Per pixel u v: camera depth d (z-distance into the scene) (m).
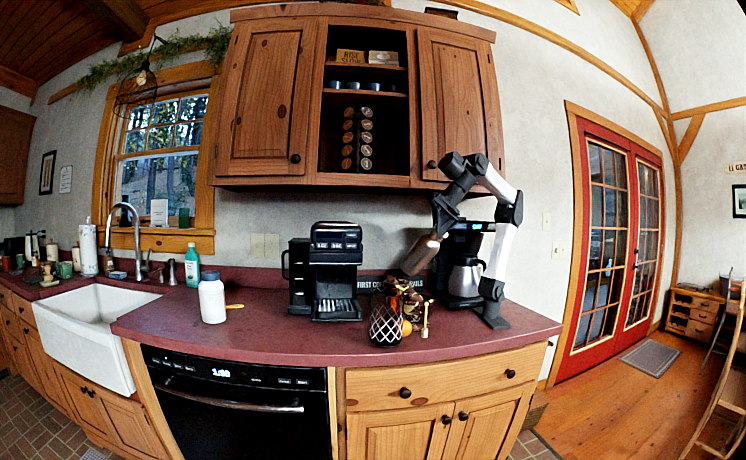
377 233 1.261
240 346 0.603
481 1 1.287
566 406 1.178
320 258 0.822
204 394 0.588
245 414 0.605
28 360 0.436
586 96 1.412
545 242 1.383
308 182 0.912
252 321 0.781
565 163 1.388
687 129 1.335
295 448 0.626
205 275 0.713
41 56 0.582
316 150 0.911
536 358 0.713
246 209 1.186
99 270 1.055
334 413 0.641
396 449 0.668
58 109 0.932
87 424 0.506
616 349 1.574
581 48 1.358
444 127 0.943
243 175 0.874
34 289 0.494
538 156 1.357
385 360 0.627
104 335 0.512
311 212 1.223
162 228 1.086
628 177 1.488
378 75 1.008
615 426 0.787
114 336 0.545
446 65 0.934
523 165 1.345
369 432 0.661
